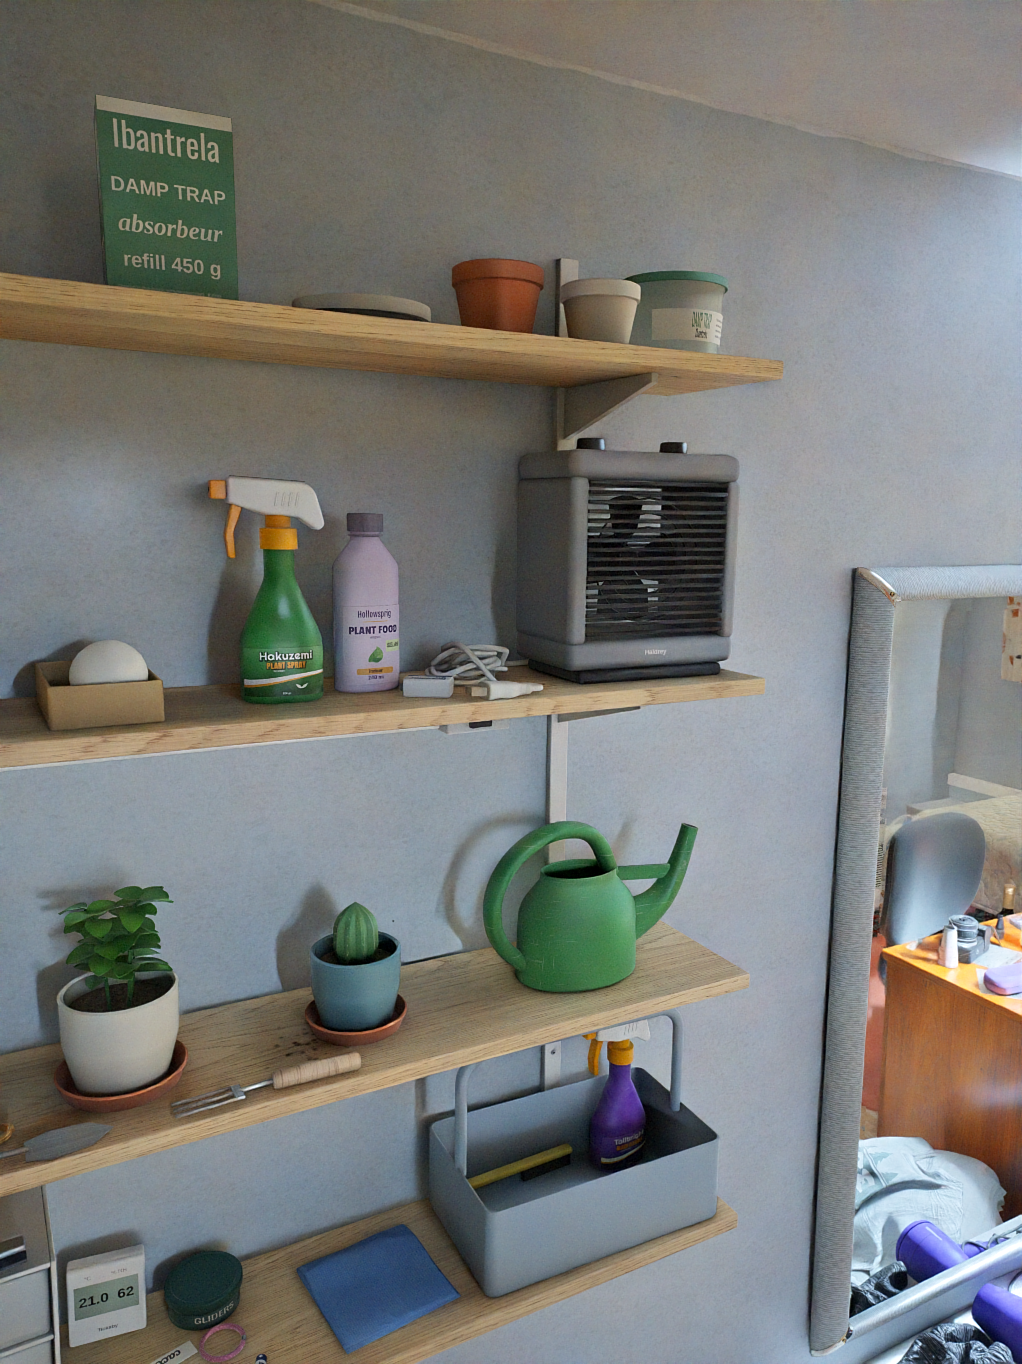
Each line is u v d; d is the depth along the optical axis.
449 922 1.202
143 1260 1.023
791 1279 1.598
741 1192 1.515
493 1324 1.057
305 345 0.880
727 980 1.145
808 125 1.276
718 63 1.108
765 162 1.254
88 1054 0.872
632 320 1.019
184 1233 1.102
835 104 1.215
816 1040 1.545
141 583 0.979
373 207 1.031
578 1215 1.107
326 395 1.037
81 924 0.893
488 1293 1.074
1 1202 0.919
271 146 0.976
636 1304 1.445
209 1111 0.884
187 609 1.003
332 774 1.103
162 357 0.958
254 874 1.078
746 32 1.038
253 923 1.085
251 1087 0.906
